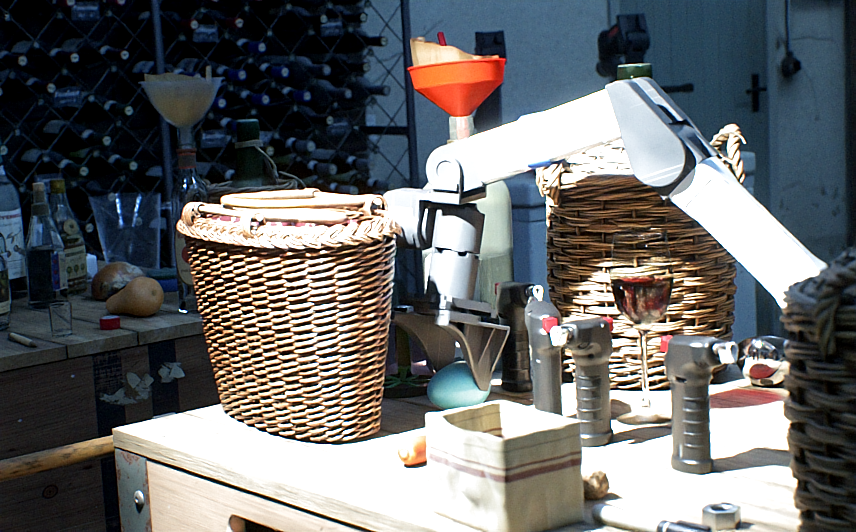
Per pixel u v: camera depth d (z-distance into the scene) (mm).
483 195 1865
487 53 4562
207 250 1819
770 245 1669
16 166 4179
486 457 1396
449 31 5188
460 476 1432
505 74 5362
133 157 4141
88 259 3124
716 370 1943
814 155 6522
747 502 1463
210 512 1735
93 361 2465
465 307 1816
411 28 5082
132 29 4324
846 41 6605
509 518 1387
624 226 1874
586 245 1909
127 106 4042
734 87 6153
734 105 6161
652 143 1687
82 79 4285
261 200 1773
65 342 2452
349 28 4559
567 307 1948
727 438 1689
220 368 1898
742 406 1824
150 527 1838
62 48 4197
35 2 3979
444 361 1890
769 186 6332
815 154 6525
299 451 1729
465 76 2005
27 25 4170
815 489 1236
